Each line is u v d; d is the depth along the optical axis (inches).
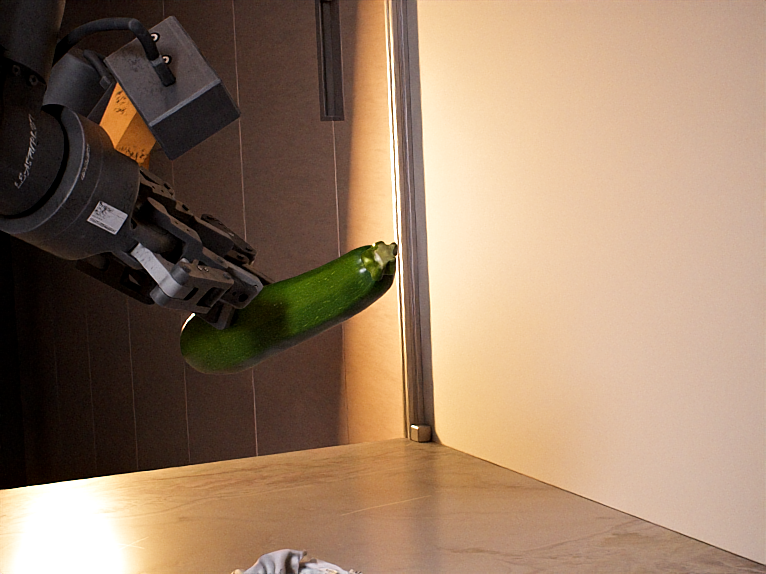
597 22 59.56
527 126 64.95
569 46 61.50
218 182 114.94
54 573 55.87
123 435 149.29
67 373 171.46
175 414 131.24
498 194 67.67
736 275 53.10
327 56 94.34
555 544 56.70
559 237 63.36
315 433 100.13
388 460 71.71
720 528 55.09
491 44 67.15
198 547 58.45
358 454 73.27
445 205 72.31
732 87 52.46
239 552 57.52
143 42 33.35
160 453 136.89
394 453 73.13
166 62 34.70
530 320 66.05
